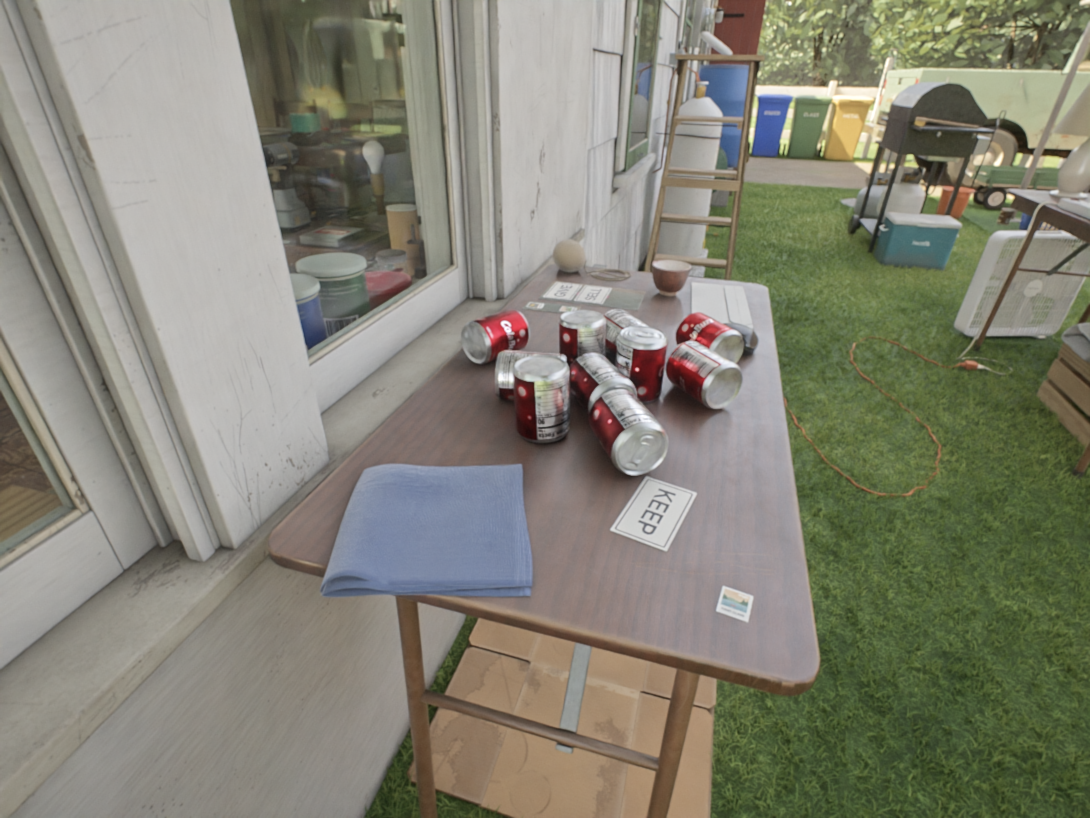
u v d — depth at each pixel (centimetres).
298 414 62.3
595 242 228.0
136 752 50.9
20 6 34.0
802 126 934.6
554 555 52.6
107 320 42.3
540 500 59.4
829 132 941.0
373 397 83.4
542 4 114.9
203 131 45.6
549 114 130.6
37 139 36.2
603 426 63.4
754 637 45.3
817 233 484.9
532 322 102.2
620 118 229.3
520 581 49.3
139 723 50.7
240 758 64.7
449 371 84.6
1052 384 234.0
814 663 43.4
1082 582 149.1
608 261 261.3
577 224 174.1
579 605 47.7
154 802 53.8
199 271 47.3
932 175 453.4
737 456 67.1
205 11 44.1
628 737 110.4
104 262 41.5
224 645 59.4
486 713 71.8
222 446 52.6
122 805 50.4
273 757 70.7
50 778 43.7
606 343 87.8
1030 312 292.8
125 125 39.6
